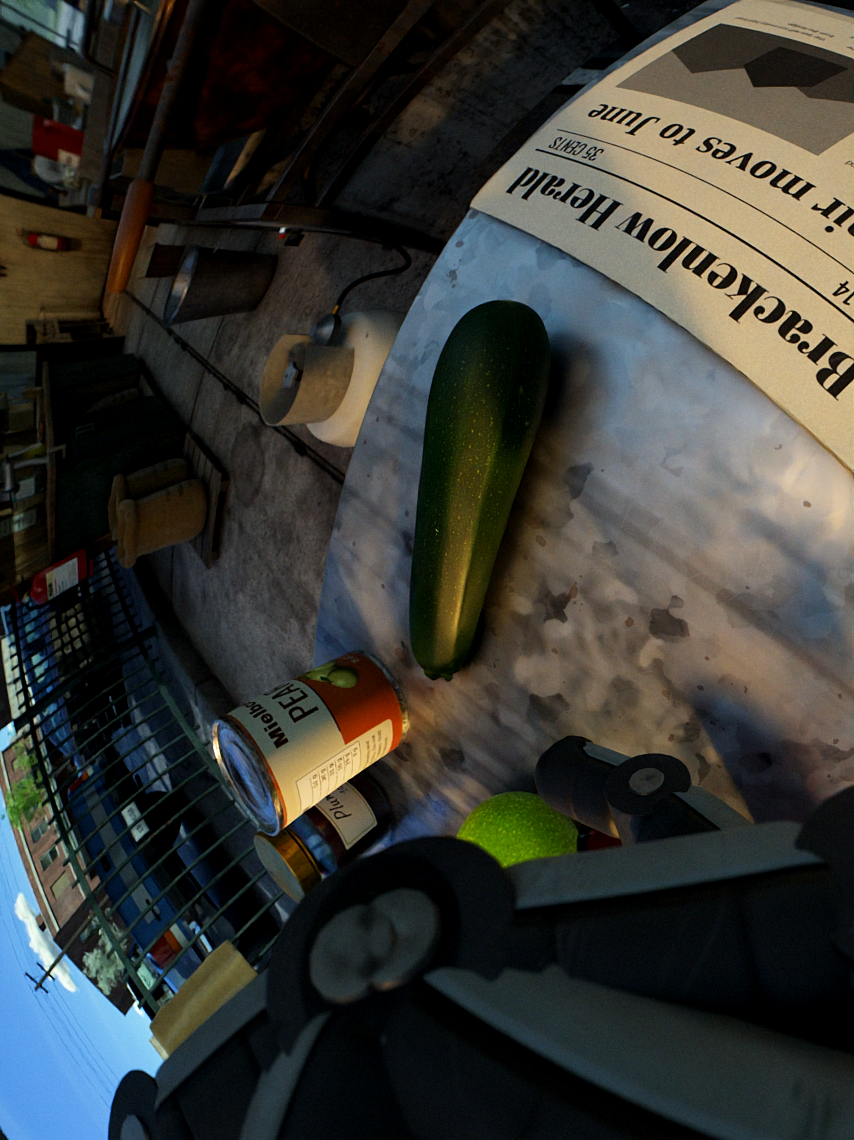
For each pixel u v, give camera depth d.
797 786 0.254
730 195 0.121
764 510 0.194
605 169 0.114
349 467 0.205
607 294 0.155
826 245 0.130
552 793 0.093
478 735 0.276
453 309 0.159
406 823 0.334
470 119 0.225
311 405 0.502
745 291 0.144
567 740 0.098
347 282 0.662
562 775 0.092
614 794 0.086
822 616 0.211
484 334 0.128
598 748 0.097
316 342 0.447
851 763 0.242
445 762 0.293
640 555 0.211
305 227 0.246
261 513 1.045
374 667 0.258
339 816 0.279
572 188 0.120
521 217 0.127
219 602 1.261
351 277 0.655
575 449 0.191
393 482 0.207
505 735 0.272
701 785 0.264
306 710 0.207
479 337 0.128
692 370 0.169
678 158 0.111
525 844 0.235
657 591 0.218
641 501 0.199
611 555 0.213
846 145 0.102
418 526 0.173
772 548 0.201
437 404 0.141
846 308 0.142
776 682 0.229
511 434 0.162
